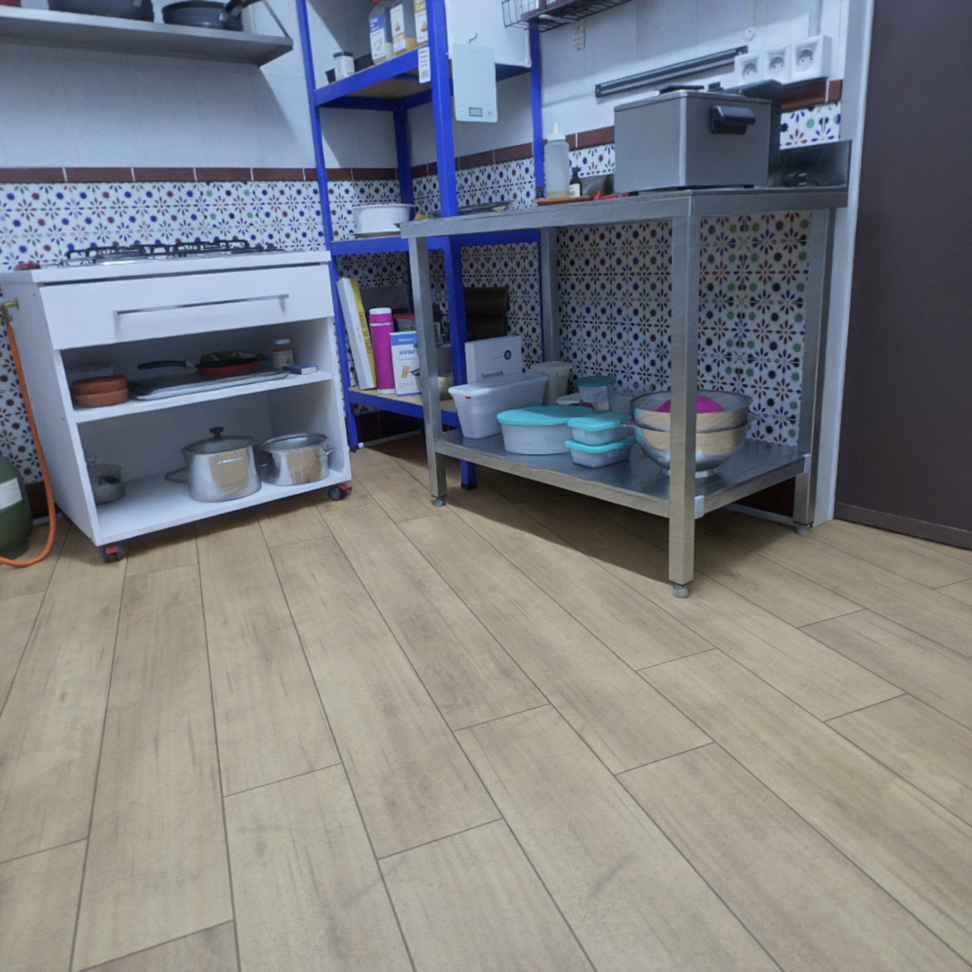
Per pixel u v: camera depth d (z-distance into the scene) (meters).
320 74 2.814
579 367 2.604
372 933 0.934
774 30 1.837
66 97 2.347
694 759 1.202
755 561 1.891
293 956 0.911
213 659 1.598
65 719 1.420
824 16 1.743
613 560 1.951
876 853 1.002
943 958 0.856
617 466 1.948
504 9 2.281
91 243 2.464
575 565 1.937
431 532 2.223
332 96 2.661
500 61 2.305
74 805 1.191
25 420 2.449
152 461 2.682
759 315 2.041
